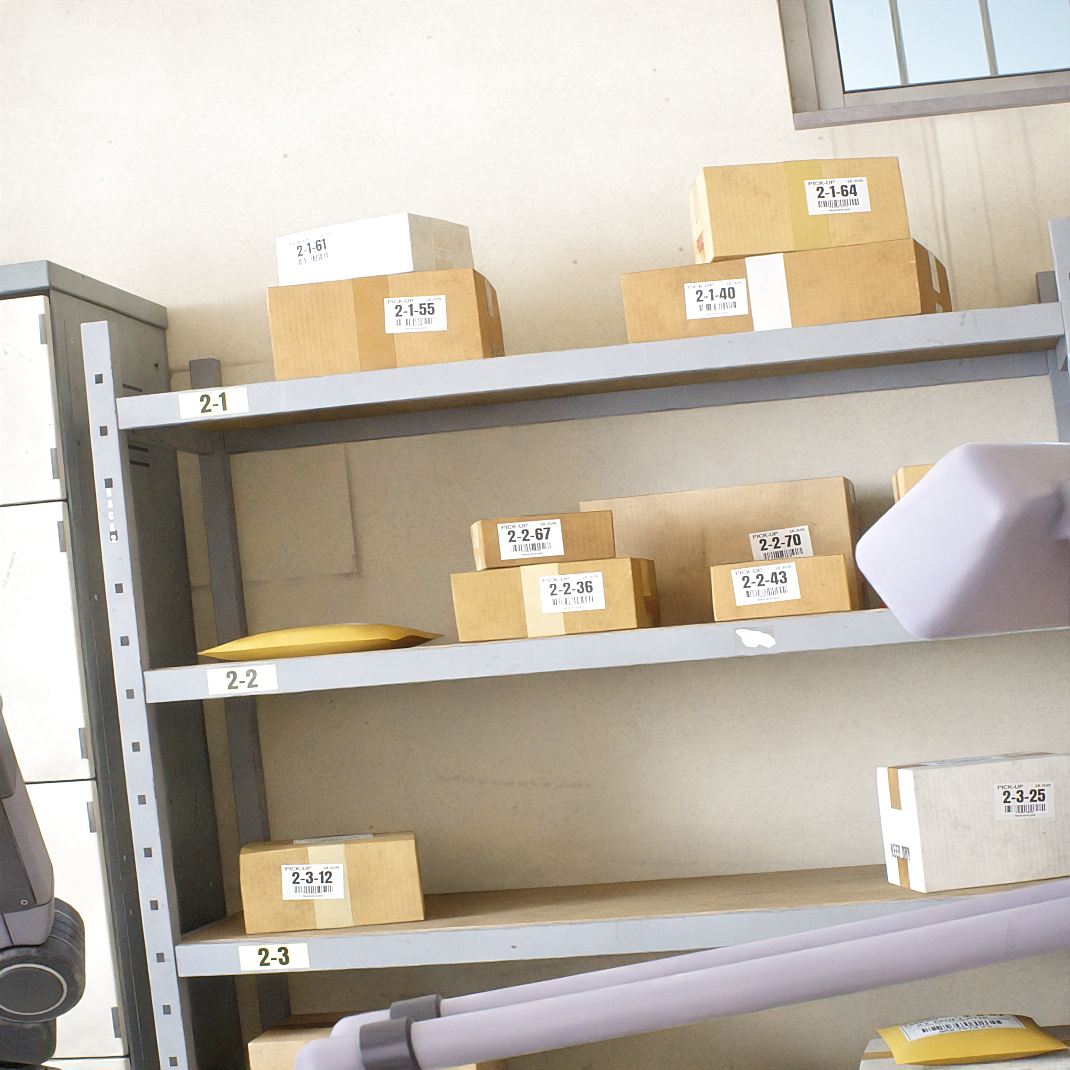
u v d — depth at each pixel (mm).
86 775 2776
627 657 2671
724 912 2661
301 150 3245
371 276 2792
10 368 2813
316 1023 2873
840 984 670
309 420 3155
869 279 2673
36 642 2793
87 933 2768
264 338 3243
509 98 3196
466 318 2776
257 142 3256
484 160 3198
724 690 3113
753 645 2646
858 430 3096
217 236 3261
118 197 3289
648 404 3106
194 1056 2767
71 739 2781
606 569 2705
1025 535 694
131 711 2769
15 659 2797
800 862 3086
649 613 2773
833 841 3080
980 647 3057
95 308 2976
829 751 3085
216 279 3258
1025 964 3029
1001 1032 2660
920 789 2656
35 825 1125
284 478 3229
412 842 2804
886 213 2719
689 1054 3101
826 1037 3070
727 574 2697
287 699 3216
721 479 3125
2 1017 1144
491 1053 682
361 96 3233
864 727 3079
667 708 3125
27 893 1108
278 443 3192
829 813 3082
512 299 3184
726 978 675
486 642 2721
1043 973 3025
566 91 3182
